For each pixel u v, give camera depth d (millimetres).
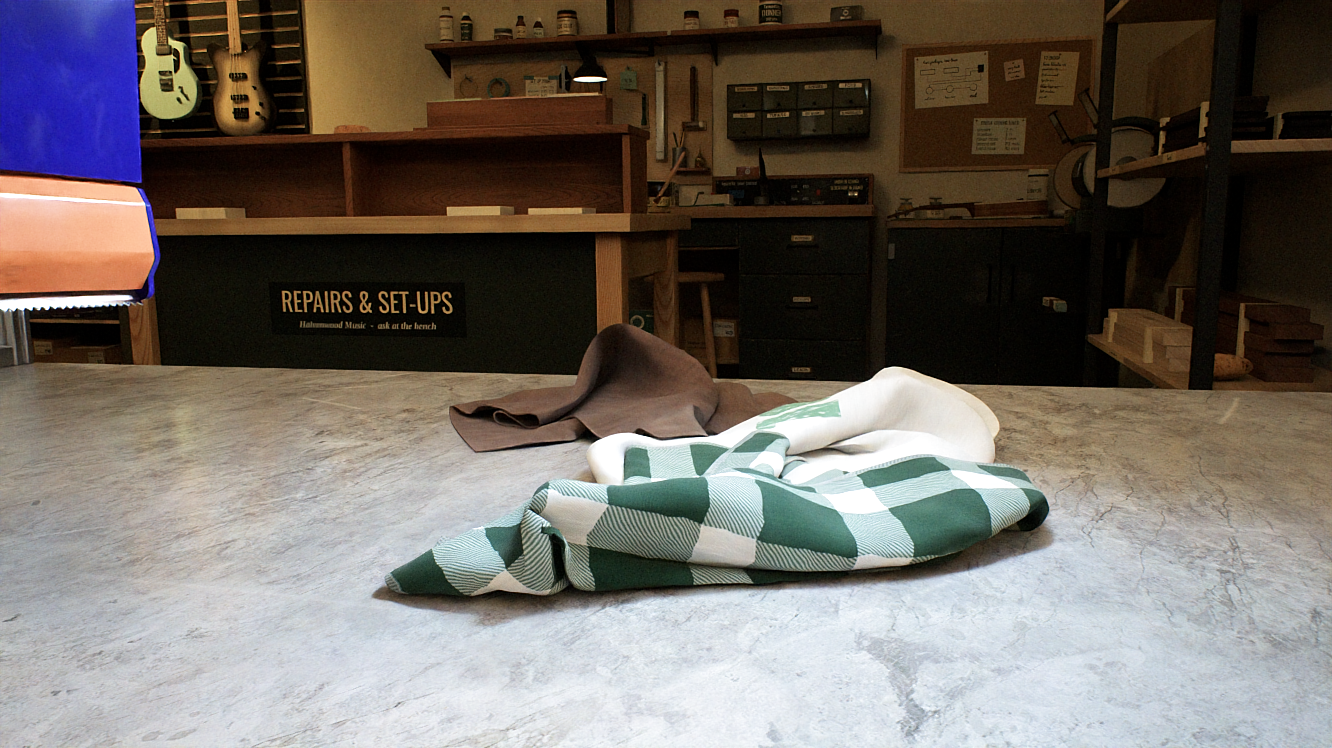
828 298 3864
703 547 326
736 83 4399
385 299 2395
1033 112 4138
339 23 4769
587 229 2198
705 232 3930
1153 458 501
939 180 4273
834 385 734
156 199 2590
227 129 4832
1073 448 525
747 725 239
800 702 250
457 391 724
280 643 289
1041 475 470
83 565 358
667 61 4436
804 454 479
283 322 2467
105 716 247
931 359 3979
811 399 677
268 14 4838
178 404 682
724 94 4418
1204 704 247
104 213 280
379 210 2444
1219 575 336
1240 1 1572
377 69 4763
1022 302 3868
